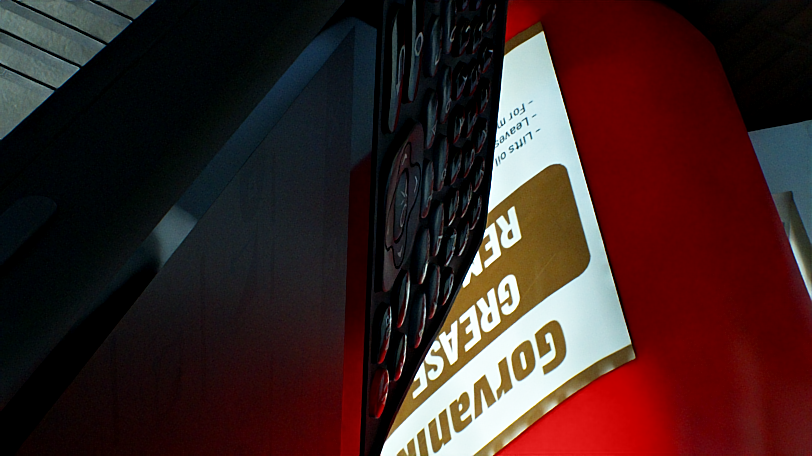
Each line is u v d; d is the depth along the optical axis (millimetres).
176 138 133
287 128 156
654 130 354
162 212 126
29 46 323
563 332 329
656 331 317
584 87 363
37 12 318
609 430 312
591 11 379
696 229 335
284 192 158
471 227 258
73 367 115
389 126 194
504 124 371
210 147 135
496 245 356
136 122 135
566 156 353
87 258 116
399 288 214
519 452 326
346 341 192
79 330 115
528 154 360
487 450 333
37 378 110
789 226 438
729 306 323
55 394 113
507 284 348
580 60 369
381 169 197
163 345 132
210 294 142
